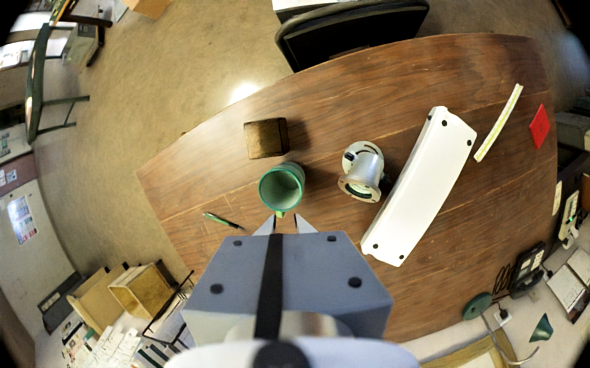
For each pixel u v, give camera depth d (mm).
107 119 1399
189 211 590
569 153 441
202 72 1149
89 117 1433
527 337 272
